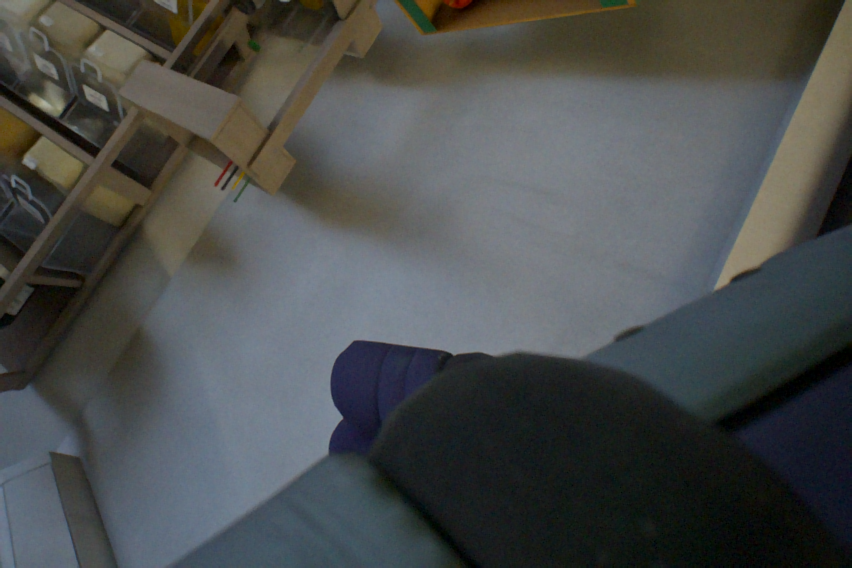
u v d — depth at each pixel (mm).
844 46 774
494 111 1143
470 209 1046
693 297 729
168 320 1508
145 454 1270
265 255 1384
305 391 1066
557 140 1003
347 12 1192
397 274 1076
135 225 1647
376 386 76
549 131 1026
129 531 1169
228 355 1269
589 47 1072
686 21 963
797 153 740
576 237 880
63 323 1564
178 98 1111
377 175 1273
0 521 1183
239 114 1042
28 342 1601
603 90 997
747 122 805
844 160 726
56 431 1535
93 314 1629
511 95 1137
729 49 884
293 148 1571
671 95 906
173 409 1292
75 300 1577
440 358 74
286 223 1399
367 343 84
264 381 1151
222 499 1055
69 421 1537
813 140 742
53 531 1143
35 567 1064
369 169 1303
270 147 1143
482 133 1132
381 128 1358
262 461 1042
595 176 916
